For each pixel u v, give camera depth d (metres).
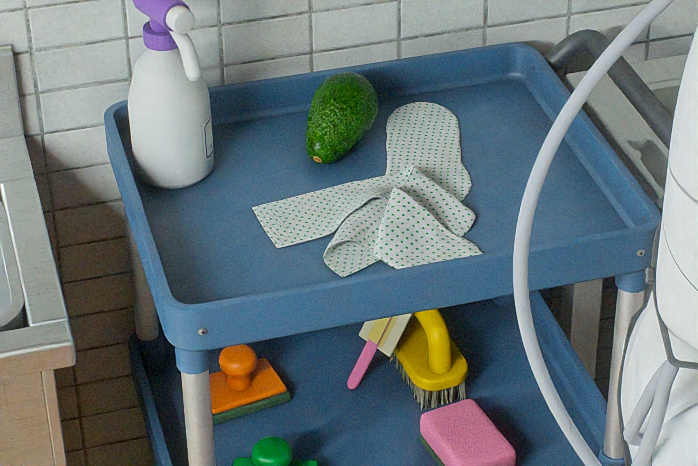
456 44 1.982
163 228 1.735
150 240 1.652
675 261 0.850
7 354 1.578
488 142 1.857
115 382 2.114
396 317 1.977
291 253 1.698
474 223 1.735
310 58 1.940
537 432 1.932
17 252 1.702
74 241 1.988
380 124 1.890
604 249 1.654
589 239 1.645
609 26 2.025
